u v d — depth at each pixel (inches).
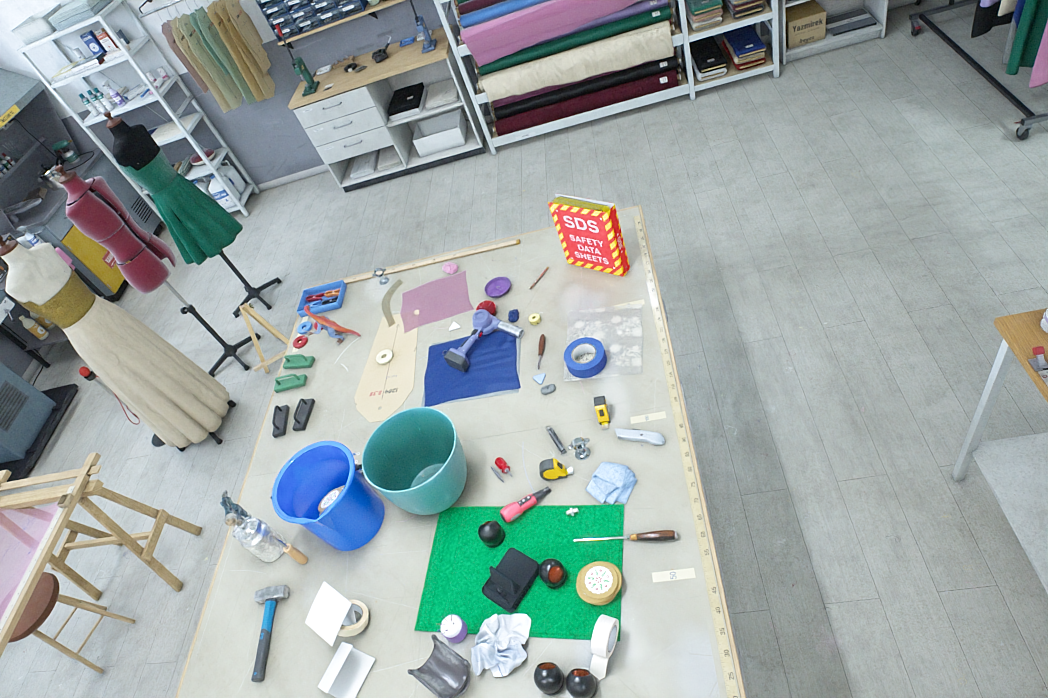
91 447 167.19
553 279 99.64
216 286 201.33
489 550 72.55
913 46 169.91
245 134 219.80
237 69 195.20
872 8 178.61
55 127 213.44
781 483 103.34
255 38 189.64
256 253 207.01
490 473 79.63
